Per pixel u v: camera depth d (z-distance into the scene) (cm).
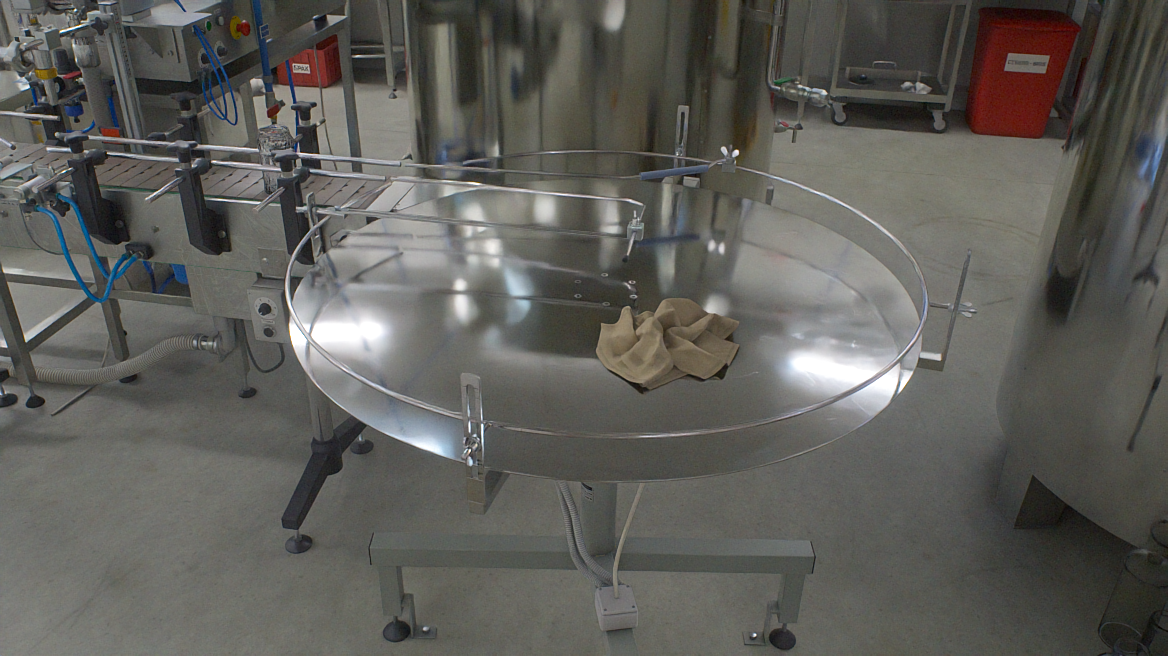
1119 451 208.8
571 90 285.0
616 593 178.3
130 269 289.0
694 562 197.2
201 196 196.5
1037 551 237.8
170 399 286.9
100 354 307.8
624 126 290.8
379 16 548.1
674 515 246.5
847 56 554.8
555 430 120.4
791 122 530.3
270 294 203.1
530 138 294.9
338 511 245.2
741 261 179.5
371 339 152.2
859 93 512.1
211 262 209.0
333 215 177.0
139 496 248.6
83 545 232.7
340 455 244.6
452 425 132.6
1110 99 199.8
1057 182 227.5
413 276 171.4
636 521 244.3
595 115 288.4
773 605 206.9
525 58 283.1
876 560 233.8
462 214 195.8
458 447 128.4
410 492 252.2
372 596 220.3
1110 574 231.3
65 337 316.5
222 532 237.6
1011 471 245.2
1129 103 193.5
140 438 270.0
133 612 214.7
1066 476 223.1
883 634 213.6
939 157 485.8
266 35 265.4
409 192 205.5
